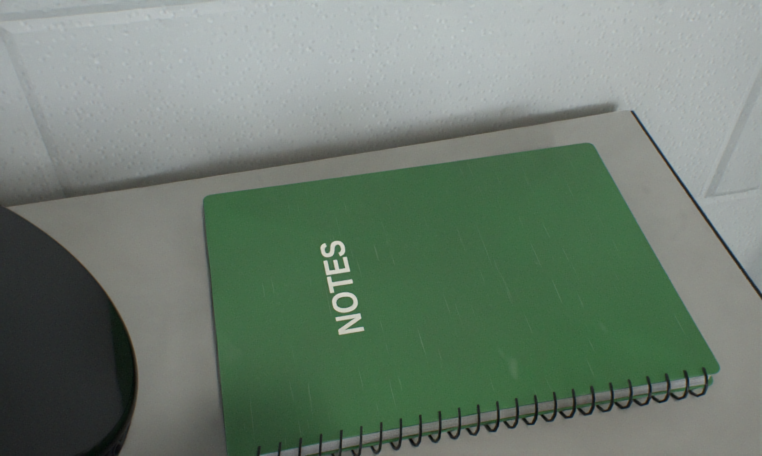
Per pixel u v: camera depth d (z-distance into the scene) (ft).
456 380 1.205
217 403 1.221
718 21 1.611
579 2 1.497
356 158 1.563
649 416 1.219
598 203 1.441
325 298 1.298
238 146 1.539
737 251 2.188
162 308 1.331
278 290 1.307
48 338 1.080
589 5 1.507
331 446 1.159
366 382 1.201
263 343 1.242
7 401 0.971
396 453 1.173
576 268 1.345
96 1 1.279
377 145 1.620
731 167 1.931
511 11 1.474
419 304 1.293
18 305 1.082
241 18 1.355
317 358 1.226
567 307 1.294
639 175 1.543
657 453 1.183
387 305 1.291
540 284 1.323
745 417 1.223
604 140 1.604
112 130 1.450
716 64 1.690
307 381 1.201
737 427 1.212
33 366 1.031
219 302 1.290
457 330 1.262
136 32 1.330
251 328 1.259
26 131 1.412
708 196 1.995
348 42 1.436
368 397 1.185
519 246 1.374
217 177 1.524
